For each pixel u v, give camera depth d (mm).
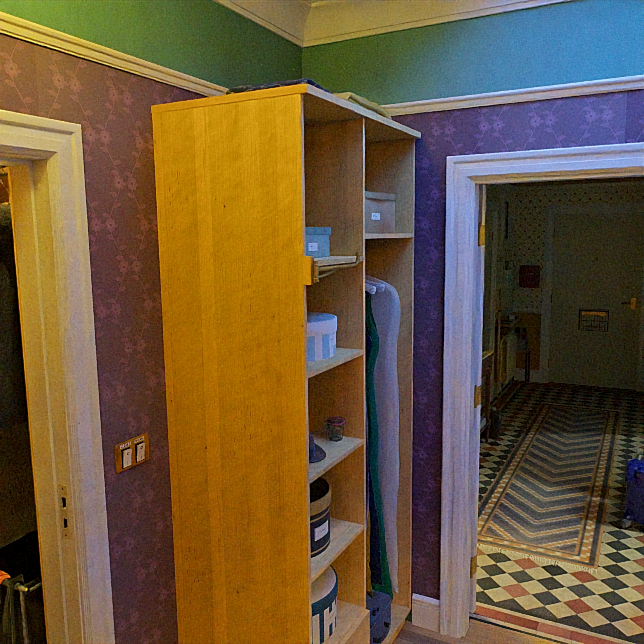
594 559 3502
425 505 2853
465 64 2513
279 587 2029
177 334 2090
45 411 1803
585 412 6355
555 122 2384
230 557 2111
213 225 1961
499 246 6873
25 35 1586
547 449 5287
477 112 2515
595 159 2321
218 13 2294
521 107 2434
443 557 2815
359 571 2394
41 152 1645
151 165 2028
